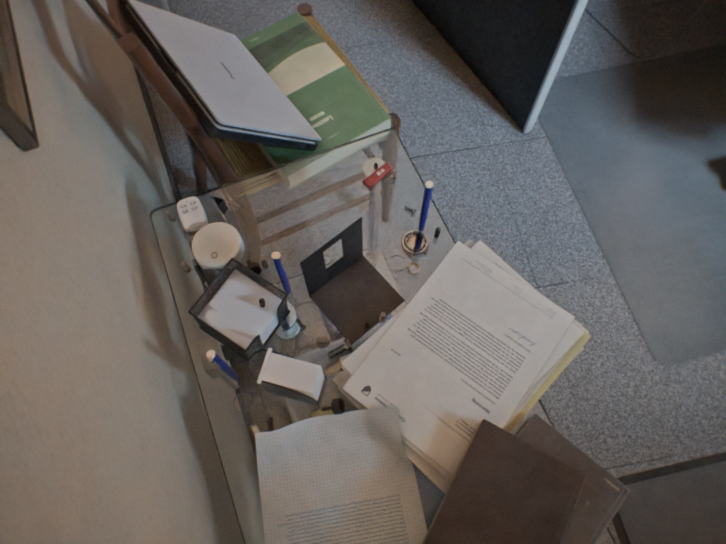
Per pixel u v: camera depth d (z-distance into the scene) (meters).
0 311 0.421
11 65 0.615
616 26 1.950
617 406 1.417
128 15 1.023
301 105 1.187
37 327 0.471
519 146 1.747
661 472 1.350
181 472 0.713
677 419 1.402
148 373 0.733
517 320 0.815
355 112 1.177
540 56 1.517
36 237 0.539
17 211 0.519
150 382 0.727
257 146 1.209
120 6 1.050
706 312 1.516
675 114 1.790
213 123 0.912
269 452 0.752
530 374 0.783
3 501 0.341
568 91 1.834
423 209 0.841
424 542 0.672
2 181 0.511
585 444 1.381
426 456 0.741
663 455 1.367
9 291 0.447
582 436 1.388
